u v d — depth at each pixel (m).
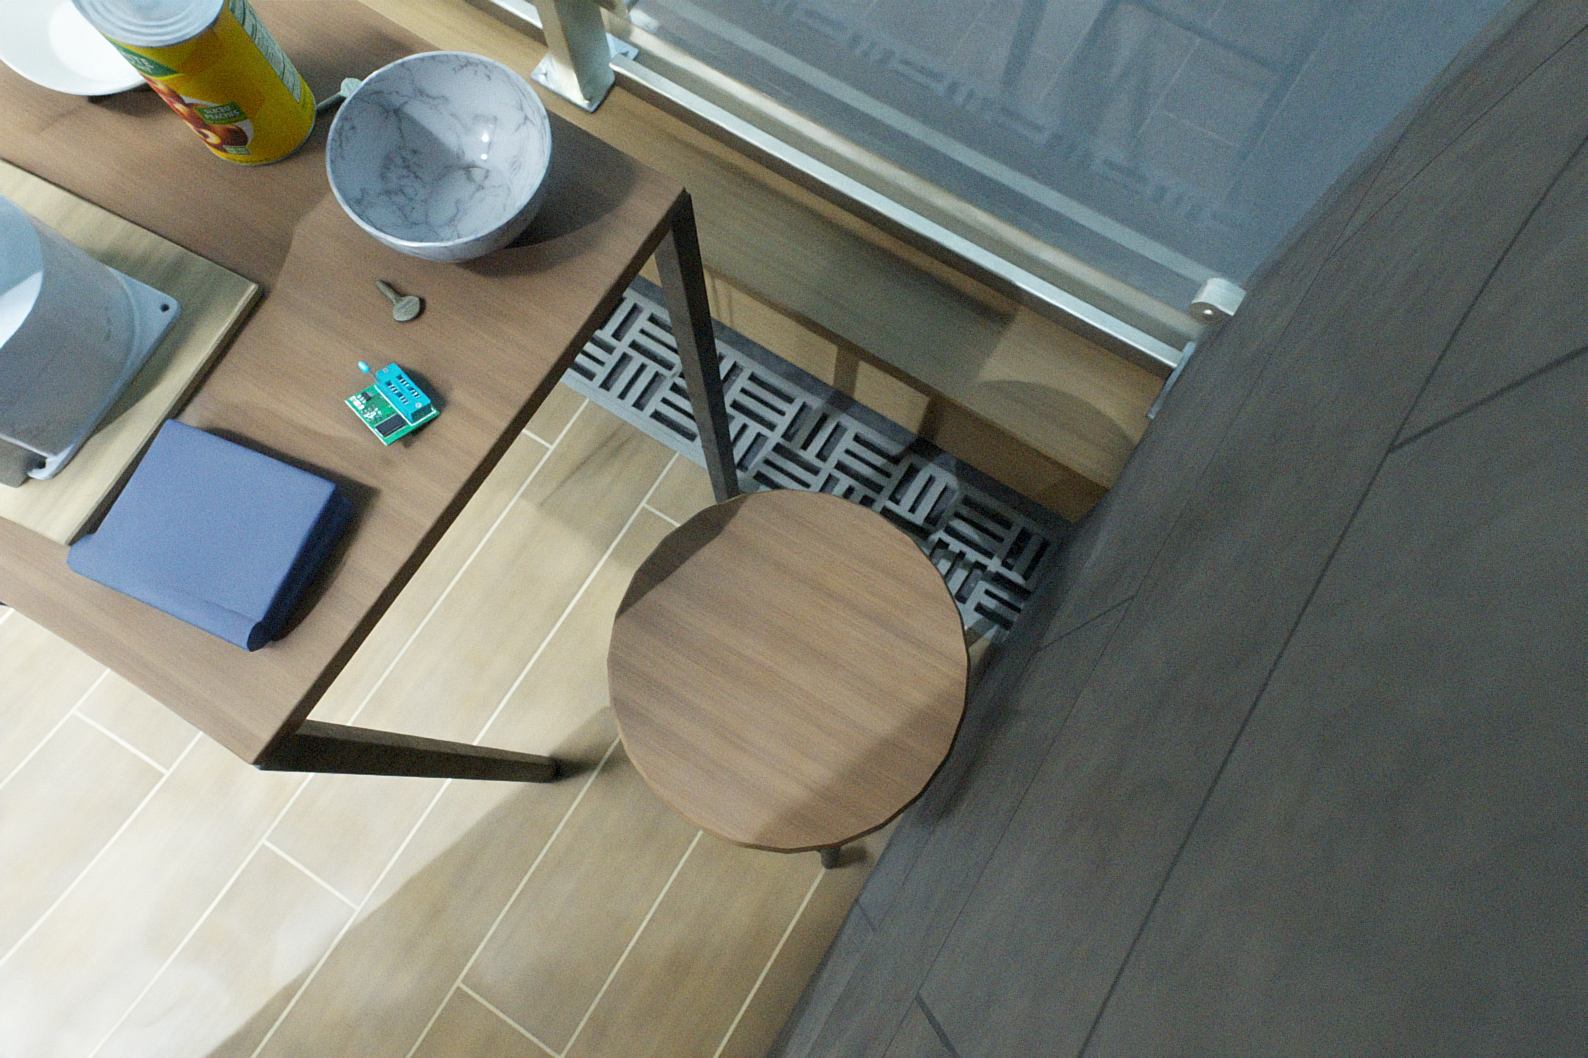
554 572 1.329
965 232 1.251
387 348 0.630
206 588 0.564
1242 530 0.539
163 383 0.617
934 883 0.787
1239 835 0.333
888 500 1.343
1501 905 0.214
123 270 0.638
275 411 0.620
